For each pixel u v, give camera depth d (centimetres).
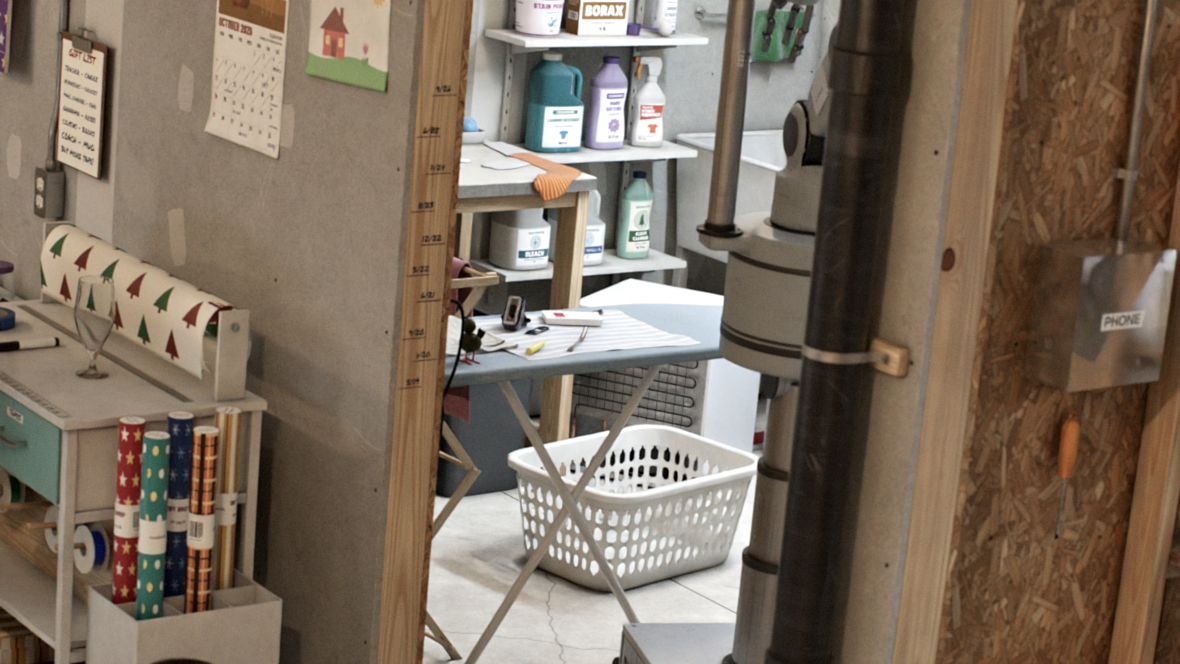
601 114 792.6
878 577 387.6
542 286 814.1
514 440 748.1
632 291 784.0
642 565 698.8
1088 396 407.7
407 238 485.3
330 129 500.8
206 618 481.9
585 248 795.5
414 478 499.4
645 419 763.6
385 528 498.2
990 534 402.1
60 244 545.1
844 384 378.8
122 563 483.9
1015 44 372.9
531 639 640.7
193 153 544.7
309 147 507.4
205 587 483.5
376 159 488.5
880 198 374.2
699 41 798.3
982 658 408.1
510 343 554.2
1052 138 389.1
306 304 512.5
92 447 483.8
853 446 383.7
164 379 508.9
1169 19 398.0
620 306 598.5
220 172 536.1
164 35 551.4
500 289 804.9
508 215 780.8
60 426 478.0
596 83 790.6
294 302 516.1
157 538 474.9
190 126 544.9
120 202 572.8
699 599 678.6
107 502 488.5
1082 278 386.7
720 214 512.0
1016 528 405.3
